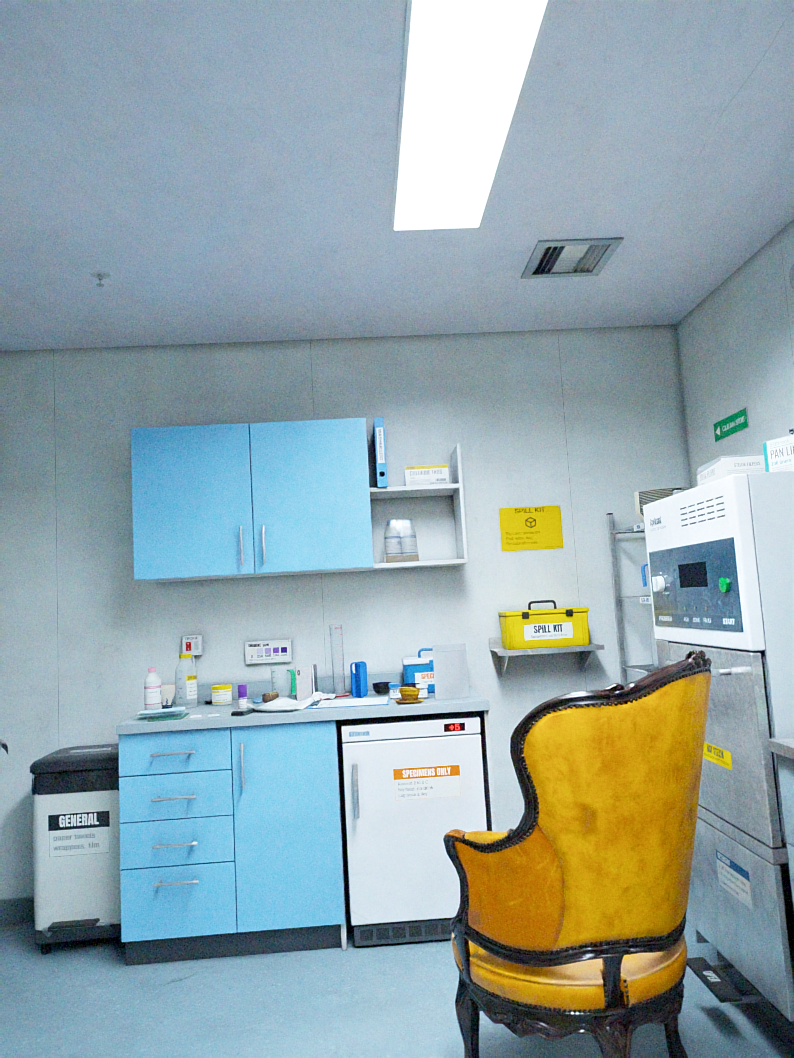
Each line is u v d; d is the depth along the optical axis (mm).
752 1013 2373
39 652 3551
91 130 2068
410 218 2616
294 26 1741
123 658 3565
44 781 3113
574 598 3686
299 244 2773
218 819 2954
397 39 1798
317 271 3004
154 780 2958
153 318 3385
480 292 3303
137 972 2875
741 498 2104
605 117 2139
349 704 3120
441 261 2979
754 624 2070
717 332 3418
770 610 2076
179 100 1967
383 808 2986
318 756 2994
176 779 2962
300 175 2334
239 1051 2323
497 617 3661
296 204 2499
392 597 3648
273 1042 2359
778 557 2091
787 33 1860
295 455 3362
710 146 2312
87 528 3617
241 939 2962
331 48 1814
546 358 3801
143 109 1994
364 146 2205
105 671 3555
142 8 1667
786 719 2048
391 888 2957
